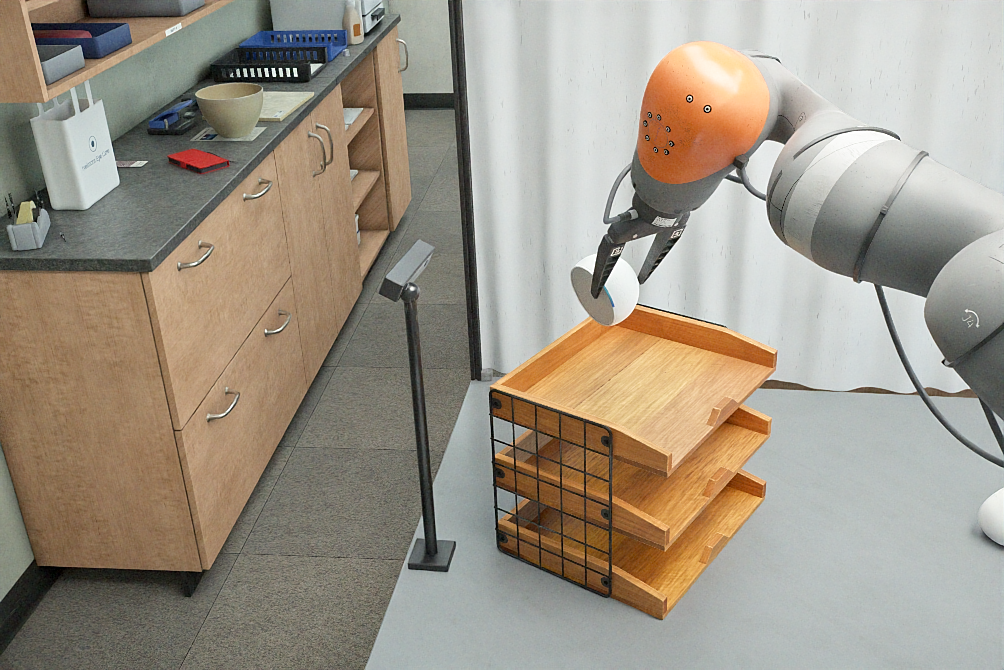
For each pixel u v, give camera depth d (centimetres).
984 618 143.1
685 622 144.3
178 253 237.8
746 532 160.9
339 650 244.6
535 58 179.5
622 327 170.2
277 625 252.8
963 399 192.3
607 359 160.9
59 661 245.8
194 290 246.7
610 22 175.3
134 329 229.9
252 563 273.6
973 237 95.7
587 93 180.5
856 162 97.5
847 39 170.2
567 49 177.1
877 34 169.2
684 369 157.3
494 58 180.3
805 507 165.8
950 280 87.0
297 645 246.6
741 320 193.9
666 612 145.2
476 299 197.5
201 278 250.6
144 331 229.9
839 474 173.3
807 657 137.9
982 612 144.1
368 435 325.6
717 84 107.1
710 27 172.7
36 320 231.7
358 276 394.6
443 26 632.1
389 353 372.7
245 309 279.4
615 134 183.8
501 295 200.0
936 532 159.3
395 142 453.0
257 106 293.3
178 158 276.1
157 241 229.2
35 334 233.4
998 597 146.6
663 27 173.5
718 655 138.7
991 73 169.0
